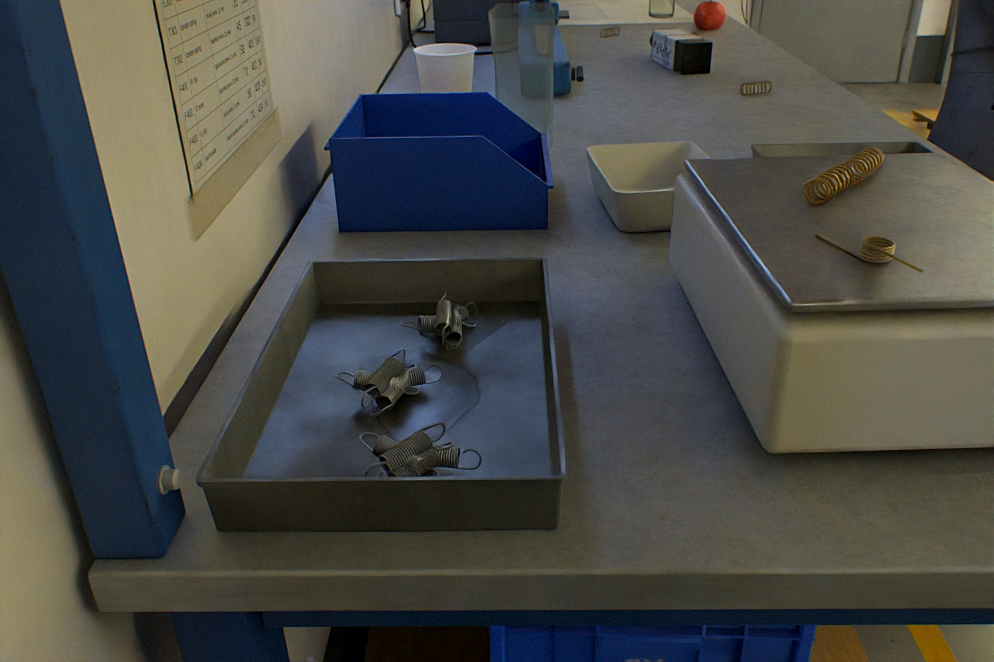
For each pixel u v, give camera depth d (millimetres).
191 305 644
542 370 637
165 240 597
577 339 681
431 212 888
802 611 513
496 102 1028
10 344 412
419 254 843
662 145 996
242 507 476
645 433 565
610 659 985
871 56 4986
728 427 569
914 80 5045
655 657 979
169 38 603
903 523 482
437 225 894
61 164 367
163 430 469
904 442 517
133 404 433
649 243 855
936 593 458
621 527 484
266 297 763
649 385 618
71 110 375
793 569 453
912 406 505
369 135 1049
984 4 1347
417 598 465
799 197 635
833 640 1161
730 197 639
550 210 946
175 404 611
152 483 454
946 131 1434
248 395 550
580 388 616
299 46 981
